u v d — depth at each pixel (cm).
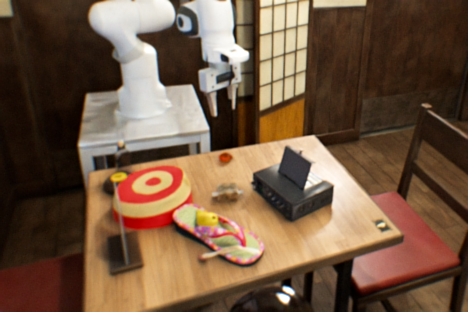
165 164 129.6
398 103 310.9
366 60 276.3
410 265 133.4
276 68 230.4
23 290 117.7
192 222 102.4
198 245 99.8
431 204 237.1
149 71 145.2
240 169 129.7
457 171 270.2
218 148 255.3
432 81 317.3
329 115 281.2
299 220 110.2
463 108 333.1
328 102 276.9
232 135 252.8
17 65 195.7
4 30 188.6
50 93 205.8
